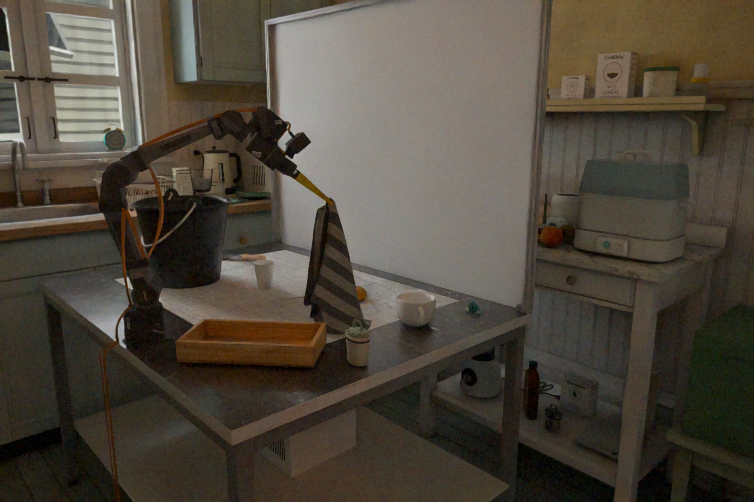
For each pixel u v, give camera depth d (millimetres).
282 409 1075
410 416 2571
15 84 2574
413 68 1820
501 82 1592
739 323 1683
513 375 1649
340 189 2173
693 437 1665
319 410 1148
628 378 1712
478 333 1468
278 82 2367
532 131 1544
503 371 2567
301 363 1246
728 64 1859
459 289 1813
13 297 2093
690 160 1984
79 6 2687
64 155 2665
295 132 2331
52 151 2695
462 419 2549
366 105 2002
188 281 1830
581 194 1836
